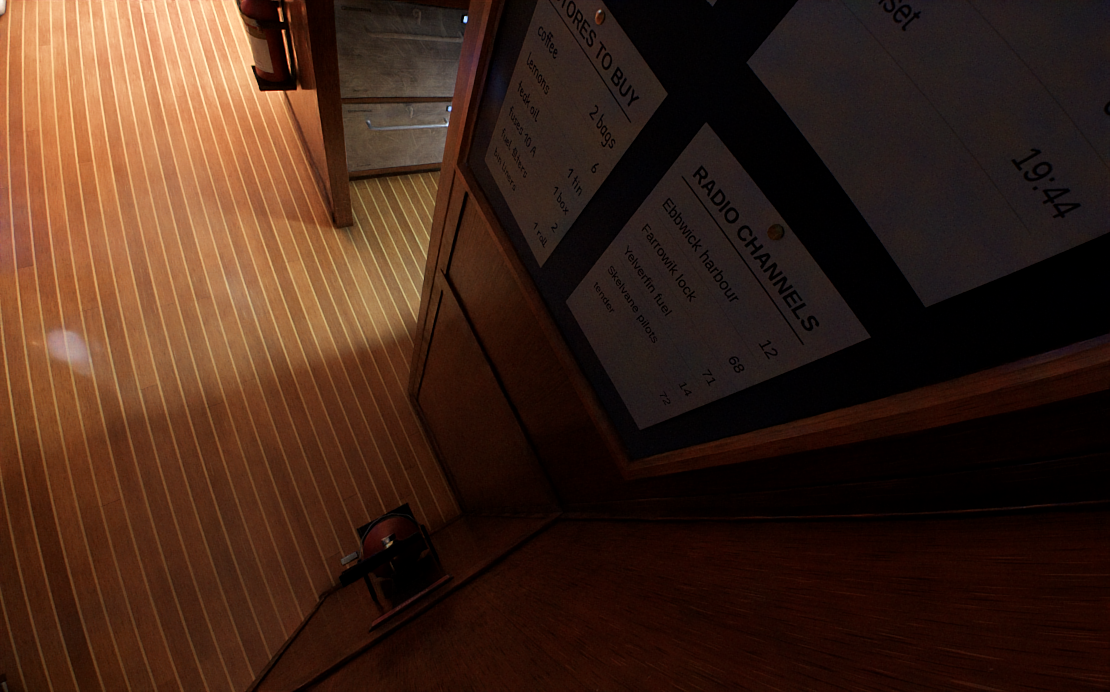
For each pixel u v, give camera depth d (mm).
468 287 613
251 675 998
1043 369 126
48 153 1301
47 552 921
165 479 1099
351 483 1297
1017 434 149
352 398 1408
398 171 1798
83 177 1324
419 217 1846
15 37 1403
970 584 130
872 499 207
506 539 635
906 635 127
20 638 828
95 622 908
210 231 1441
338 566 1187
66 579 917
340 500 1264
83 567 942
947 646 114
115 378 1143
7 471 946
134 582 977
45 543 926
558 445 535
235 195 1537
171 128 1538
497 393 651
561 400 483
